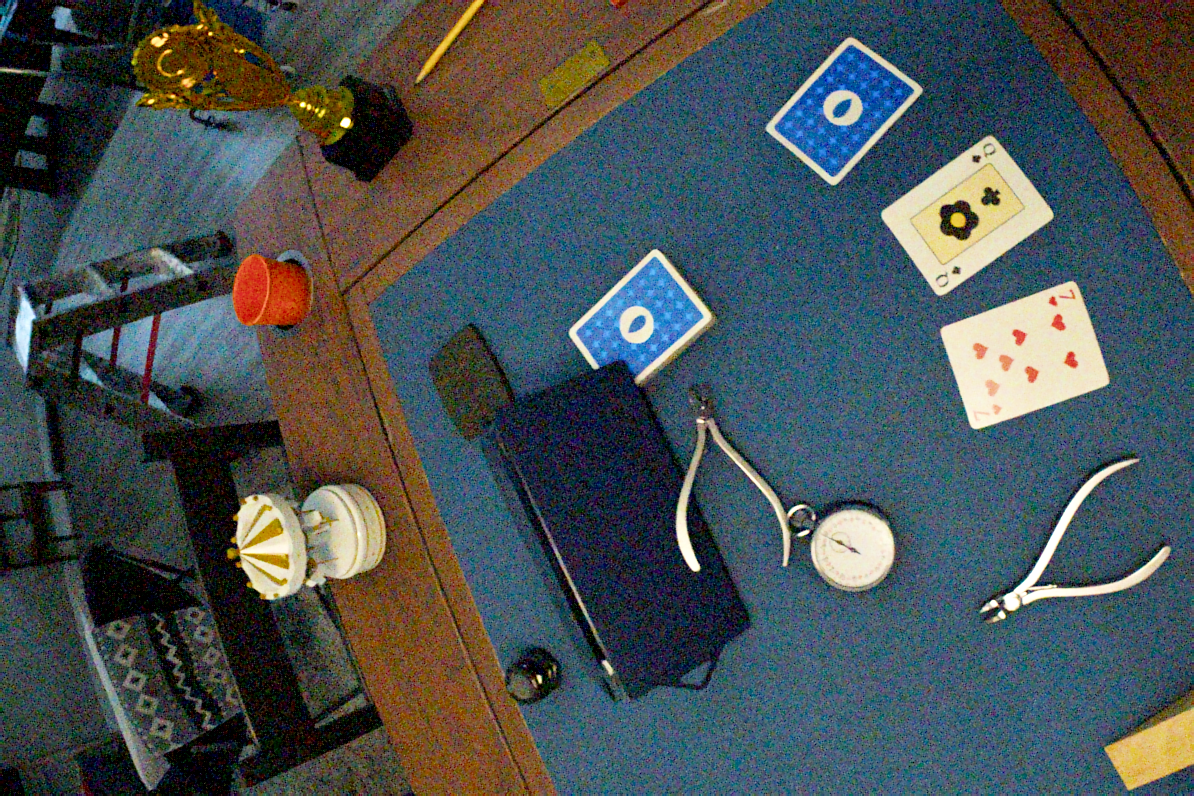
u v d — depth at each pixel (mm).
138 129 2652
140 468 2539
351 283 579
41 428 3334
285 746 587
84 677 2932
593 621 358
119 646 1112
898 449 343
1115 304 277
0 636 2607
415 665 545
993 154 308
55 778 2486
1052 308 295
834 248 360
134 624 1169
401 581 549
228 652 598
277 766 570
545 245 465
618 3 424
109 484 2797
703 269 403
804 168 367
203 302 2169
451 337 513
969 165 315
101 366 1784
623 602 366
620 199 433
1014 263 306
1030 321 302
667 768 419
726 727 396
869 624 350
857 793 349
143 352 2497
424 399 529
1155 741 247
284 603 1887
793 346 375
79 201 3176
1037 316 300
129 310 1486
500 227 486
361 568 542
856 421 356
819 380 367
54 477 3295
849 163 352
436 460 523
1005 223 306
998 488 313
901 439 342
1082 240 285
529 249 472
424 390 529
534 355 471
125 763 2399
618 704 439
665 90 413
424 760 546
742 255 390
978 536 319
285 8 1880
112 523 2800
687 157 407
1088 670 280
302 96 469
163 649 1180
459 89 509
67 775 2553
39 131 4089
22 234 4177
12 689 2530
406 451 541
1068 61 279
